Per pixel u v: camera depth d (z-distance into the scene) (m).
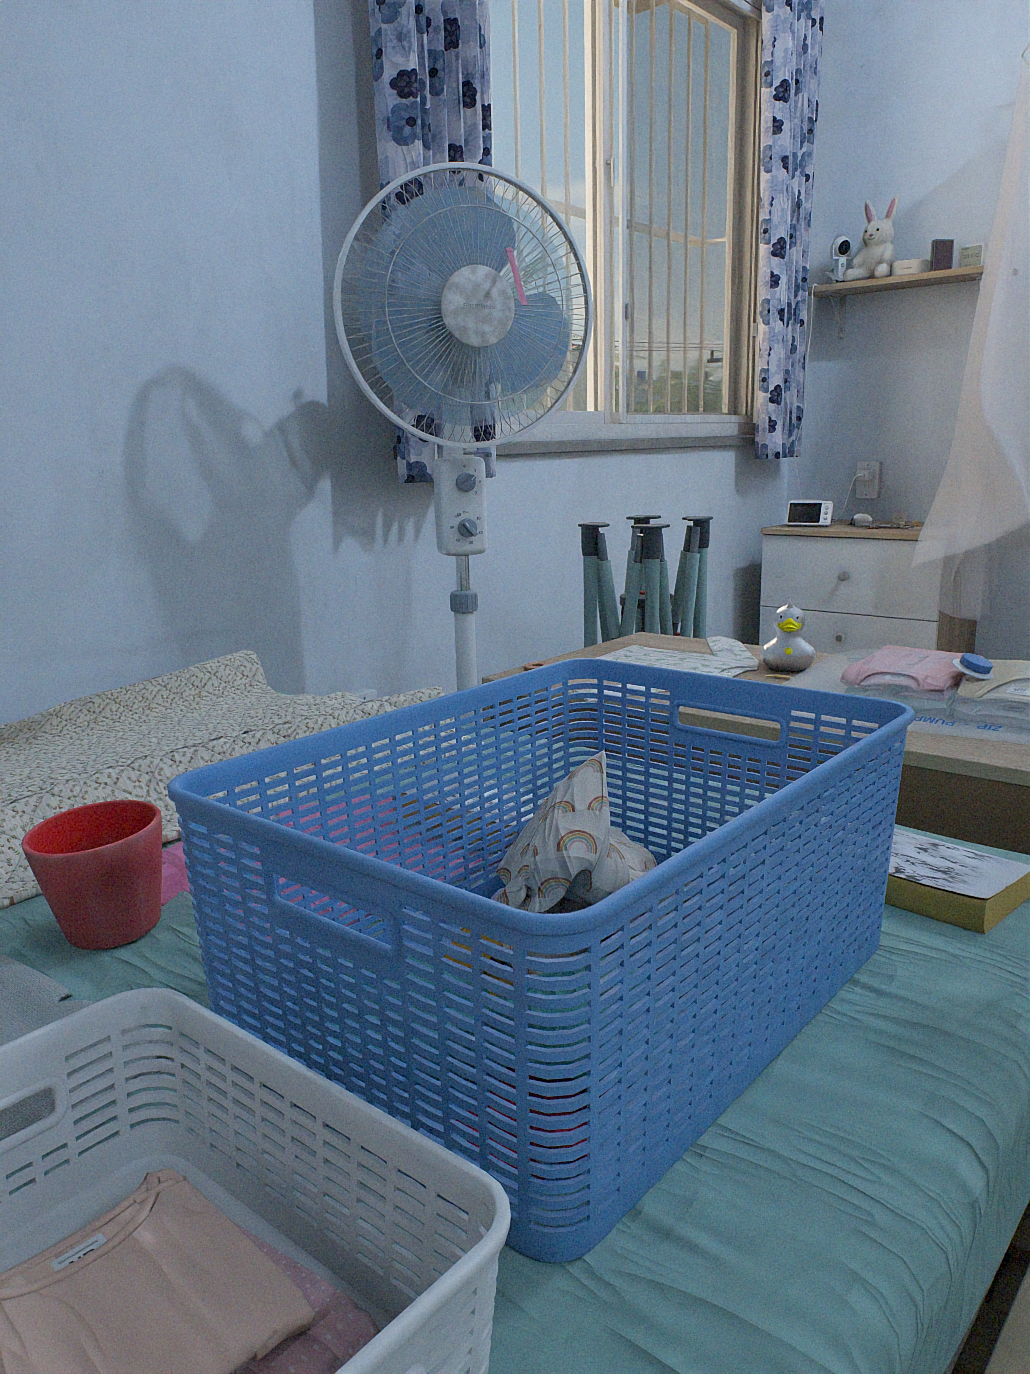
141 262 1.615
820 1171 0.555
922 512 3.219
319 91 1.828
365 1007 0.544
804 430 3.414
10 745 1.379
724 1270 0.490
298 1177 0.510
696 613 2.141
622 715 0.946
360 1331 0.445
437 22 1.865
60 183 1.503
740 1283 0.481
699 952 0.544
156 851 0.842
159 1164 0.580
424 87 1.859
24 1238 0.528
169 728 1.465
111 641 1.662
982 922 0.815
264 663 1.905
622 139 2.520
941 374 3.101
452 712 0.837
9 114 1.436
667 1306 0.471
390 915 0.509
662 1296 0.477
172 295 1.663
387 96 1.832
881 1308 0.476
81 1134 0.608
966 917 0.824
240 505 1.817
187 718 1.524
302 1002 0.586
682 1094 0.558
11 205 1.454
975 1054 0.661
